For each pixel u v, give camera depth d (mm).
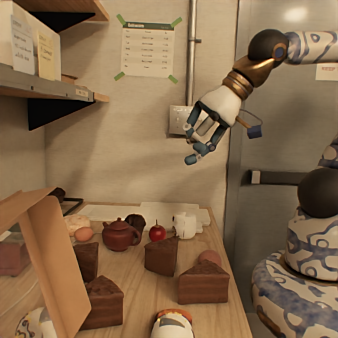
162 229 917
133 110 1355
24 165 1219
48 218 347
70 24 1169
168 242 784
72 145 1390
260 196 1500
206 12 1281
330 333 517
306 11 1364
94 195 1422
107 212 1181
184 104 1343
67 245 353
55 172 1412
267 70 572
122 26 1300
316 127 1440
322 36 596
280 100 1427
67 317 367
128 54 1317
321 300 567
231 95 583
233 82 582
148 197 1413
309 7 1361
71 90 808
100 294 550
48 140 1390
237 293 686
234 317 603
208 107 584
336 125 1435
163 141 1371
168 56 1312
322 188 619
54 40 800
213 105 576
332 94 1414
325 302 561
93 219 1128
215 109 574
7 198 309
